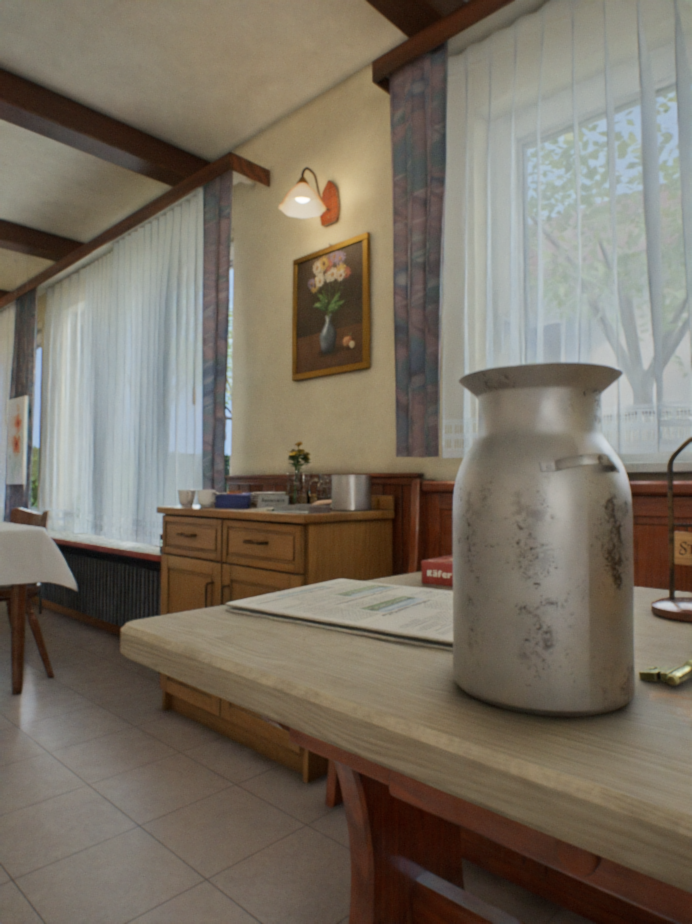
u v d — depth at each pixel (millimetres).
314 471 2634
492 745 450
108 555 3954
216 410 2818
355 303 2476
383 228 2405
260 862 1513
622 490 525
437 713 514
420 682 595
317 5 2180
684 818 353
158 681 2909
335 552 2037
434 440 1977
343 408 2525
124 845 1579
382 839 914
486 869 1483
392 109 2130
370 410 2421
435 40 1959
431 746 470
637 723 492
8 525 2894
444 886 954
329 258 2590
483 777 438
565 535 501
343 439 2519
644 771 408
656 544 1608
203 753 2131
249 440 2959
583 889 1289
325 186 2618
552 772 410
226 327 2816
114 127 2860
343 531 2067
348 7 2189
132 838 1611
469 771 446
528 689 503
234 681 647
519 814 418
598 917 1293
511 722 494
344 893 1398
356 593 1016
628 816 369
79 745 2187
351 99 2551
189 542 2395
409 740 485
